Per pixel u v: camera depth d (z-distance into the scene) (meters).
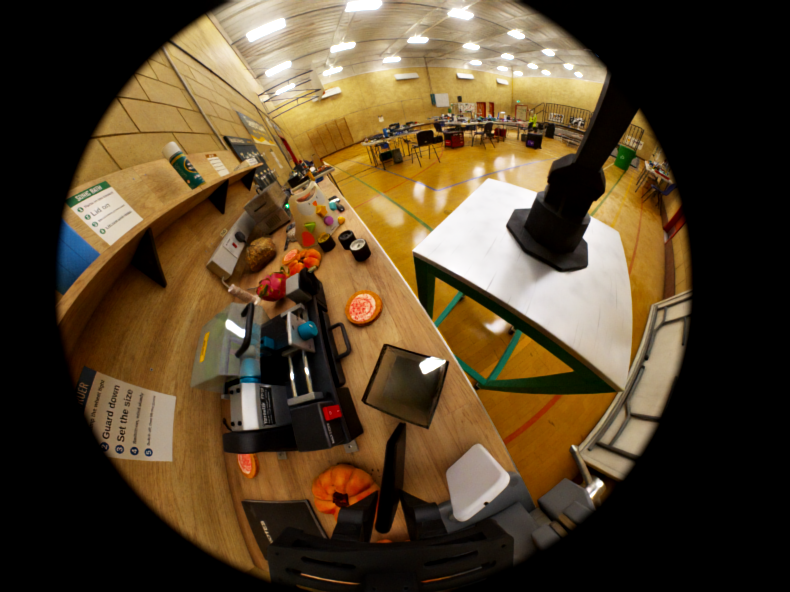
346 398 0.200
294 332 0.194
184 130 0.301
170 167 0.257
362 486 0.110
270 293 0.324
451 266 0.268
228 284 0.496
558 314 0.153
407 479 0.121
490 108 9.865
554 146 2.626
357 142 10.892
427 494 0.100
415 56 5.512
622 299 0.093
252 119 1.401
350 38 2.946
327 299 0.350
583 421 0.292
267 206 0.629
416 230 1.684
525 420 0.500
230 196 0.659
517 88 6.847
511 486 0.064
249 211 0.602
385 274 0.340
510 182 1.787
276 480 0.136
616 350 0.073
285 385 0.202
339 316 0.314
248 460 0.153
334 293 0.353
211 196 0.481
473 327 0.952
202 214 0.433
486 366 0.783
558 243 0.182
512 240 0.254
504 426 0.537
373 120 9.737
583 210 0.129
